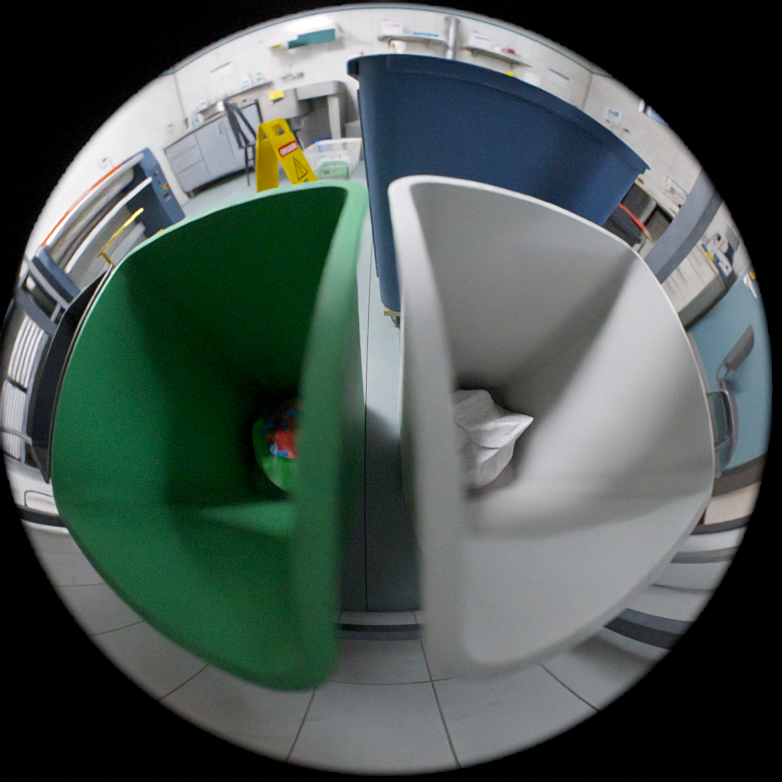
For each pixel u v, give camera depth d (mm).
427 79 93
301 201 176
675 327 137
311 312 341
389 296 545
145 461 241
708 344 414
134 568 70
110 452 169
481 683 145
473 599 114
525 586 112
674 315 134
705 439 84
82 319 124
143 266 191
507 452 495
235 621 77
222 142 980
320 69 624
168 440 303
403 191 153
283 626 88
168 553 122
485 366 539
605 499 235
